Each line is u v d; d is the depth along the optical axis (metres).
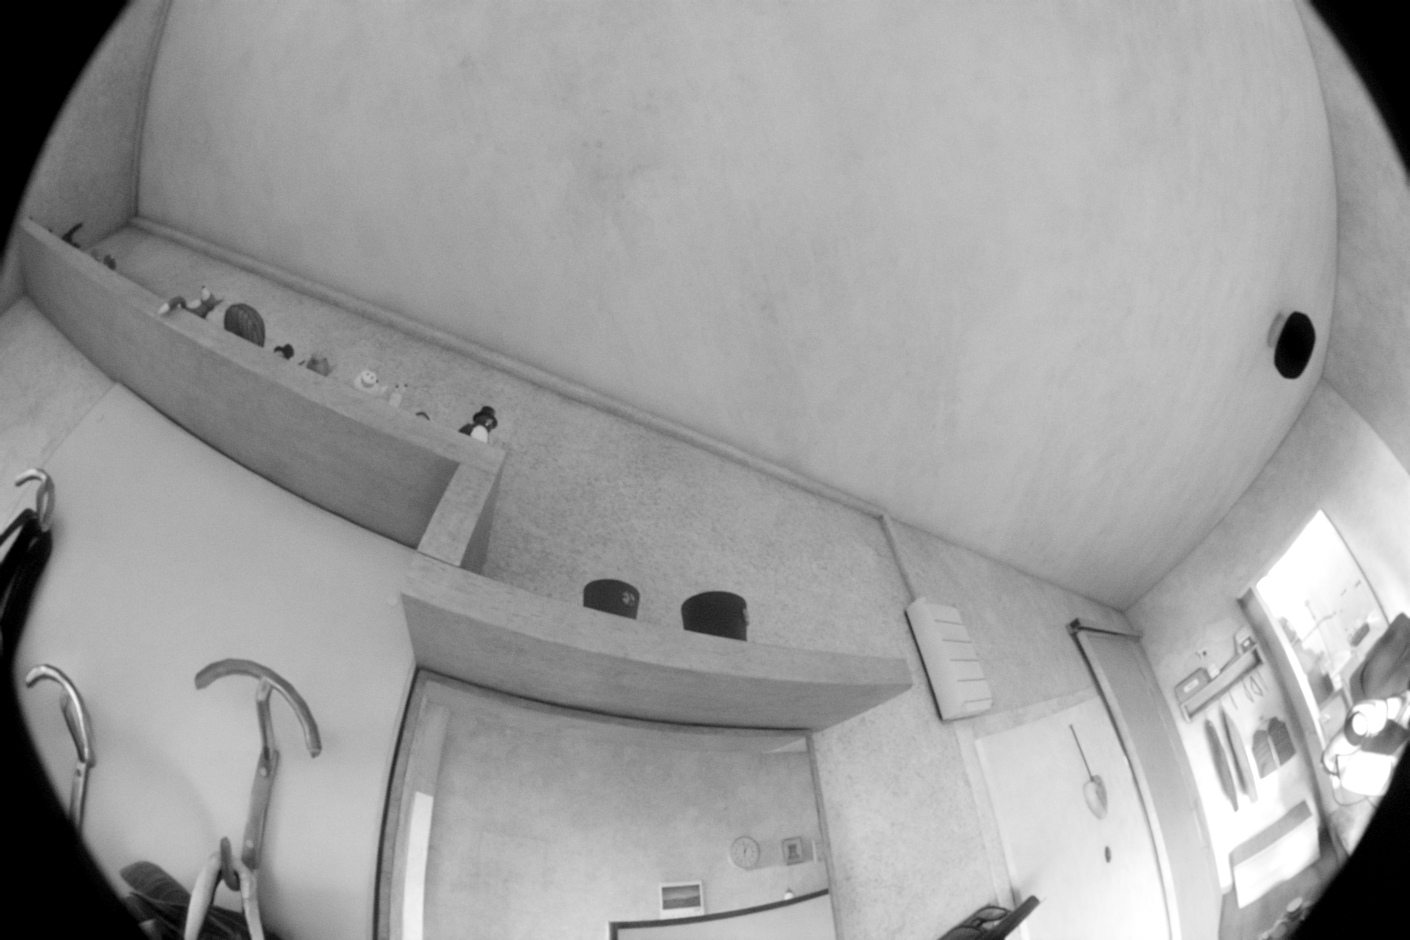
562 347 0.625
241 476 0.239
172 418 0.191
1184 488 1.119
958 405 0.753
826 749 0.420
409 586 0.192
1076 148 0.410
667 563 0.522
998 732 0.568
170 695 0.085
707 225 0.525
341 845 0.122
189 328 0.156
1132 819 0.478
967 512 0.980
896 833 0.355
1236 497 1.377
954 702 0.527
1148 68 0.255
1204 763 0.936
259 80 0.195
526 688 0.280
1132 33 0.219
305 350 0.399
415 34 0.270
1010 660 0.776
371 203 0.418
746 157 0.465
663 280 0.572
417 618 0.206
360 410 0.244
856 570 0.723
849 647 0.570
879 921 0.252
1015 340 0.660
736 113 0.425
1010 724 0.599
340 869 0.108
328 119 0.306
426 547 0.215
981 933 0.213
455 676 0.270
